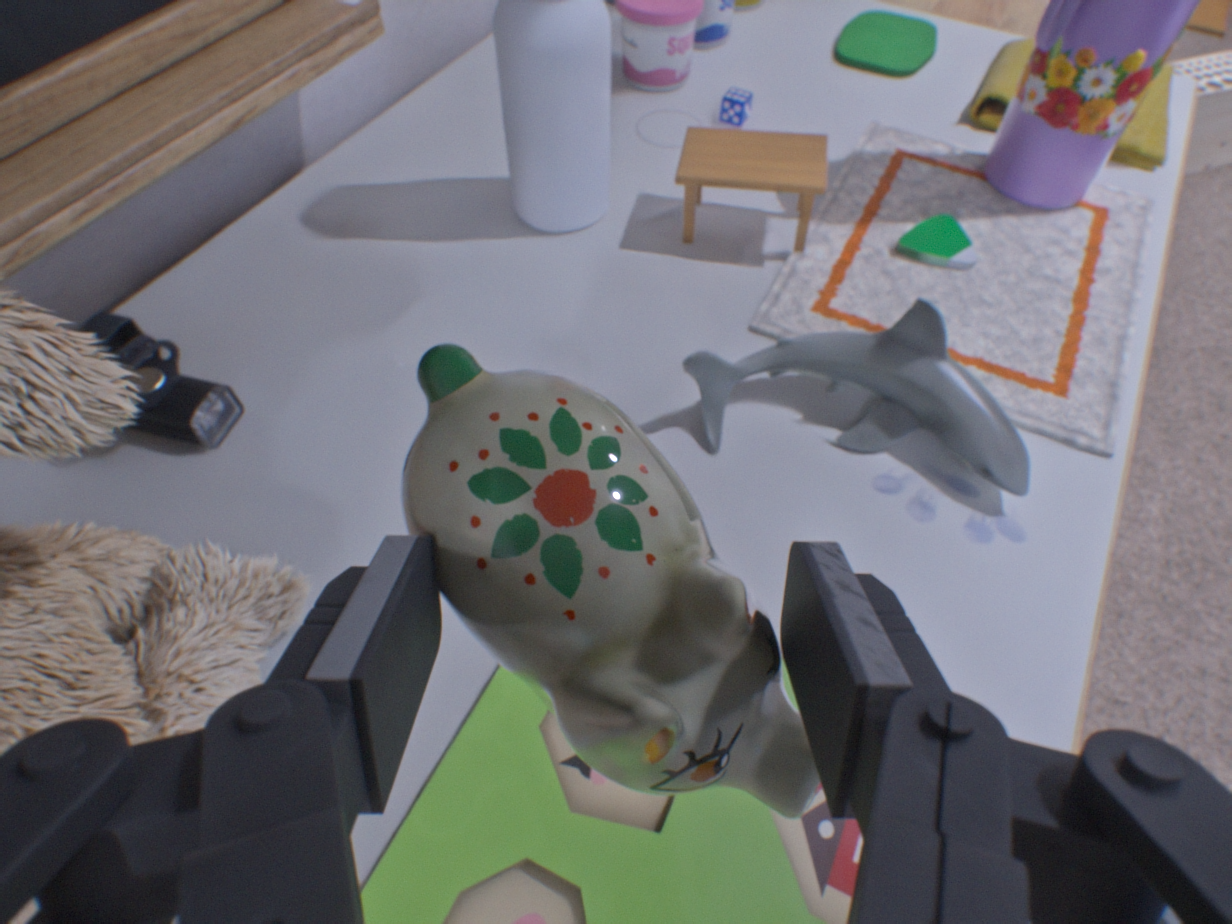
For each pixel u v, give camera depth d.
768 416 0.419
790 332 0.451
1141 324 0.468
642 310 0.465
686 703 0.113
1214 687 1.086
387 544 0.117
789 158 0.468
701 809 0.290
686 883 0.276
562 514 0.116
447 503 0.120
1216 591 1.176
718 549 0.369
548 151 0.457
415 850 0.280
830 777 0.100
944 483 0.395
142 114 0.408
